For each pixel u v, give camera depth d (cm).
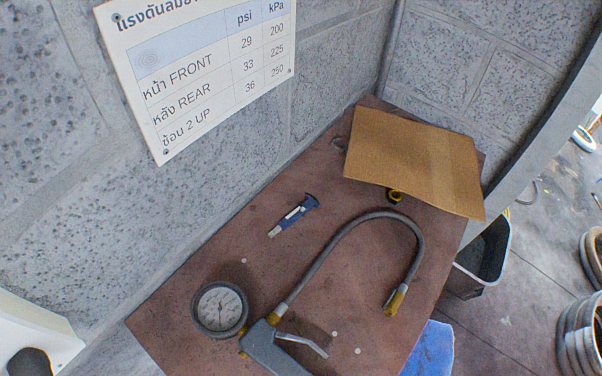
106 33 14.0
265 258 37.4
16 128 12.5
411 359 82.5
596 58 23.1
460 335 107.3
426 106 59.3
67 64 13.4
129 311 31.9
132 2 14.0
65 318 22.4
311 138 50.5
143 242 28.3
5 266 15.2
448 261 35.9
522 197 156.5
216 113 26.6
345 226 39.0
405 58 55.1
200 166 29.8
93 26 13.4
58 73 13.2
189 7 17.5
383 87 61.3
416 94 59.3
